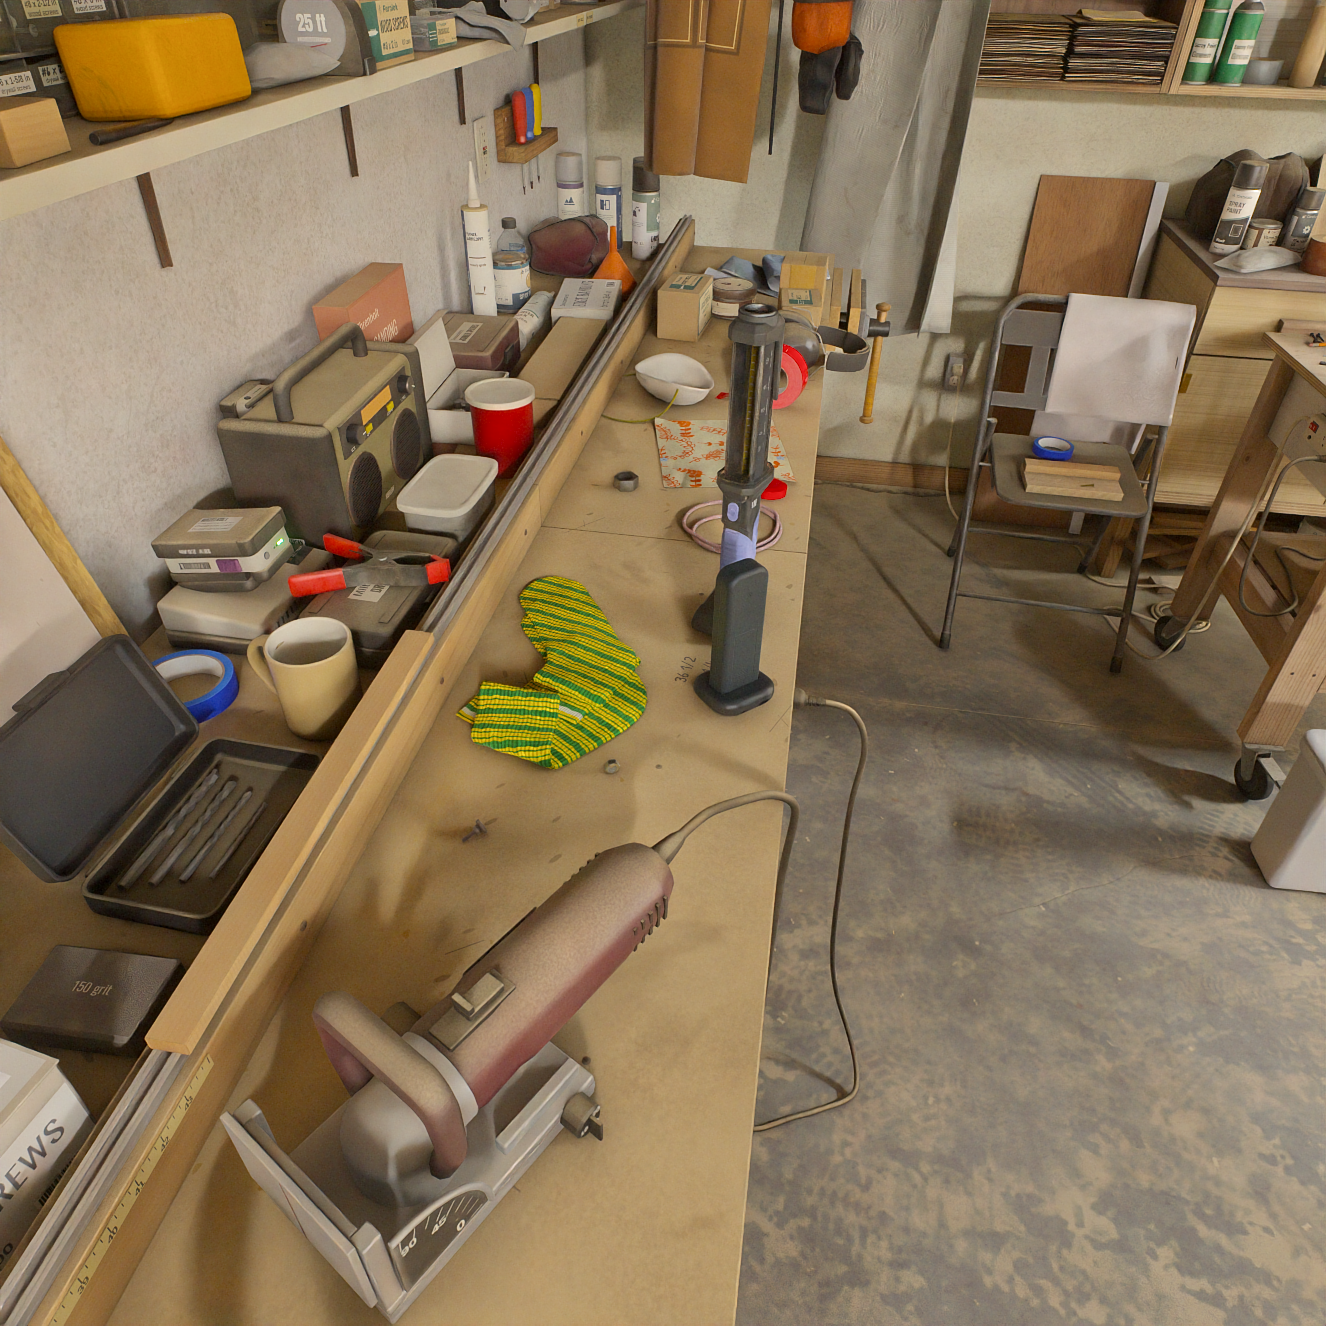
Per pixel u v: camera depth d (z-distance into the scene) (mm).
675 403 1564
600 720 946
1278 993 1718
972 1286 1339
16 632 848
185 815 834
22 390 894
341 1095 645
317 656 946
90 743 798
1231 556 2212
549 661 1001
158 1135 565
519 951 620
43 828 750
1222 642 2570
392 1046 512
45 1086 551
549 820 845
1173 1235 1395
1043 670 2461
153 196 1021
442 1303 548
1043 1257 1370
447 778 885
